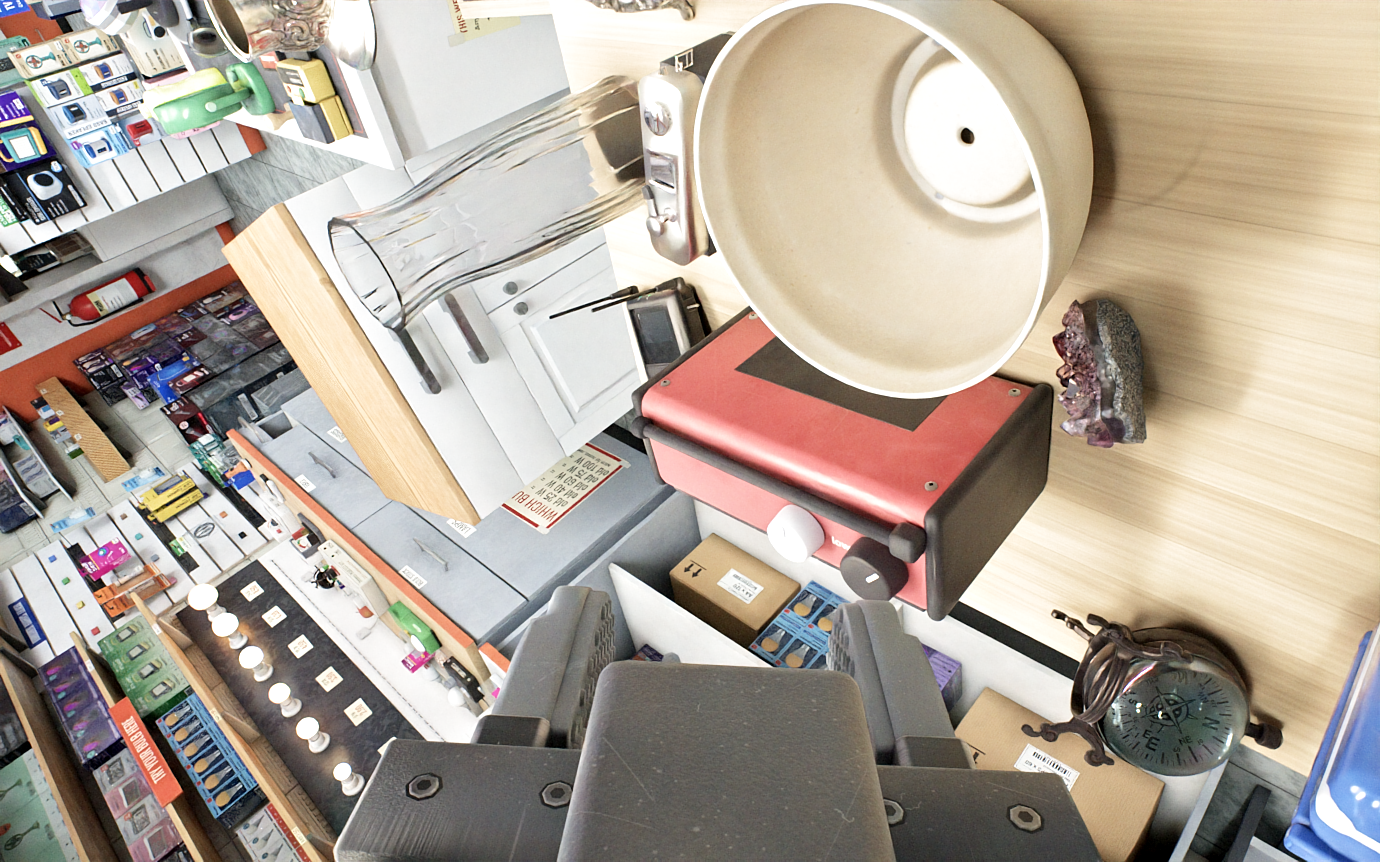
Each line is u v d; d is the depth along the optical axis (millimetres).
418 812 105
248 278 2015
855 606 166
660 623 2320
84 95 2945
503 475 1878
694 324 589
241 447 2986
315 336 1880
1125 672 427
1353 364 326
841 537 425
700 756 86
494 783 110
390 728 2612
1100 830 1730
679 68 411
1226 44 296
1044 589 518
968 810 108
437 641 2312
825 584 2294
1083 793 1796
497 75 1617
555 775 112
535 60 1668
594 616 158
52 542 3640
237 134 3612
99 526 3640
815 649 2156
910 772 114
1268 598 411
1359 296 311
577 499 2515
